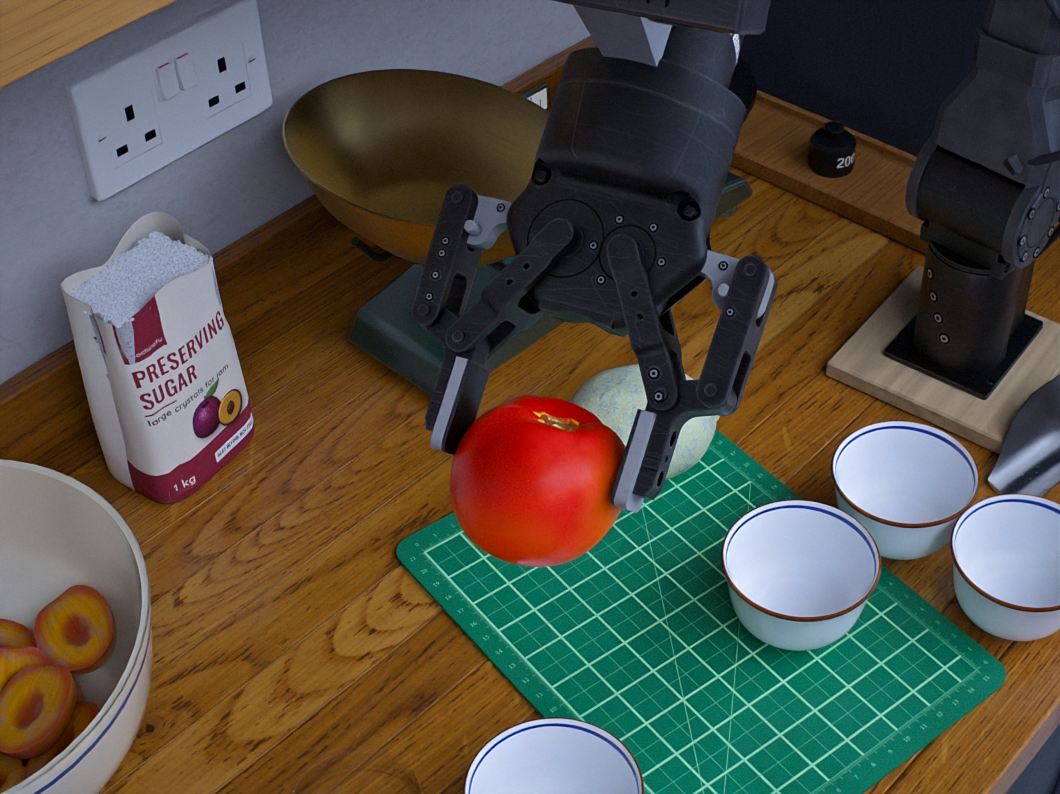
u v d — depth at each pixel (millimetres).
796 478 939
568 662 836
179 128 963
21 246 919
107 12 608
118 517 792
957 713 794
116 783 788
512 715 814
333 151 997
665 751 787
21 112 875
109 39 900
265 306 1080
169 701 829
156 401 892
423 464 964
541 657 839
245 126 1017
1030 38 849
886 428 897
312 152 980
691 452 902
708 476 939
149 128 944
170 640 862
